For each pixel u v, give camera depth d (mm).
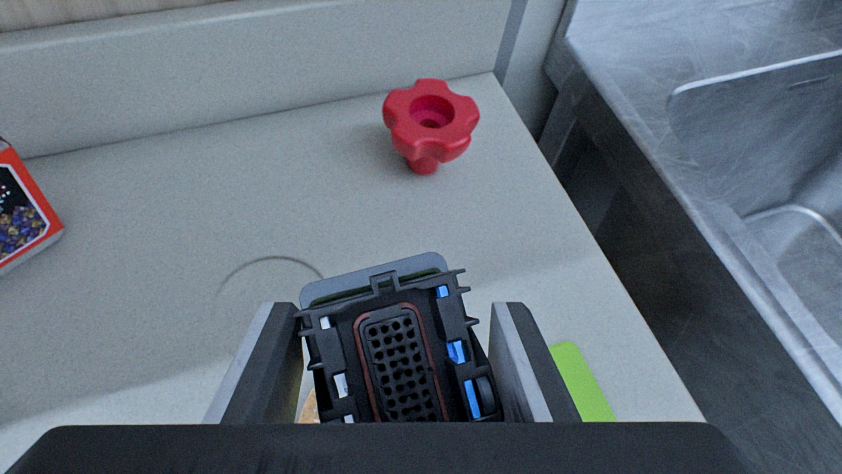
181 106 477
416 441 82
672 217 498
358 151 505
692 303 561
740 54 594
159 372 389
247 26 440
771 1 647
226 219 456
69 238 435
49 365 385
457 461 79
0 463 352
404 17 484
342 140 510
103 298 413
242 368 118
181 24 422
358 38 485
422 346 138
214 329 408
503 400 133
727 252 459
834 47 615
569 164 687
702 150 670
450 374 140
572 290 452
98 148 480
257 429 84
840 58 621
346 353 143
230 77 471
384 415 135
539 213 488
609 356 426
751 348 452
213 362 396
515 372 120
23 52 397
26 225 403
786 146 740
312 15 452
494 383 132
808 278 830
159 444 81
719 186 761
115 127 471
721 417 565
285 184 479
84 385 380
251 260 439
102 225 443
